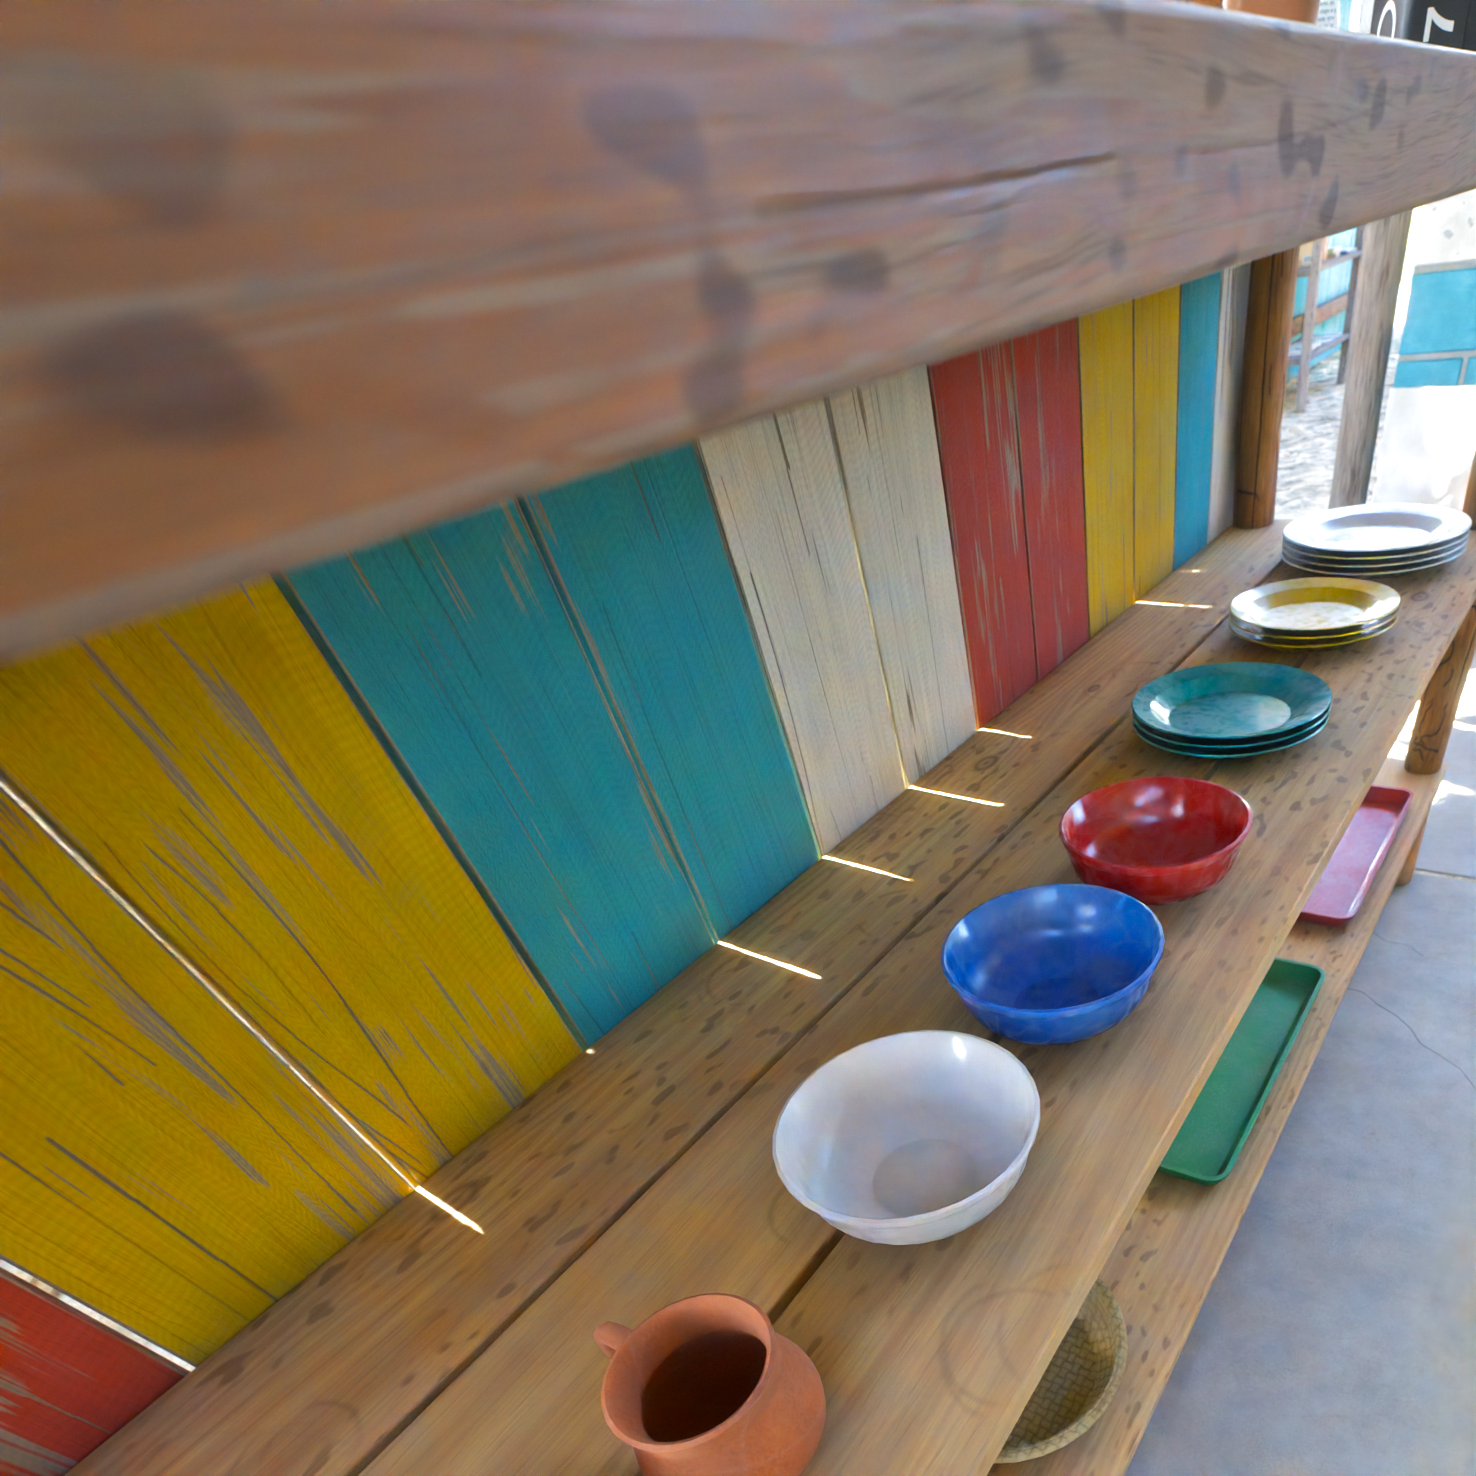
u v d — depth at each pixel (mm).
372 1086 512
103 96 61
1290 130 221
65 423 63
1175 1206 931
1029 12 132
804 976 663
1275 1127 993
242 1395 456
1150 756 859
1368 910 1261
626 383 97
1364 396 2661
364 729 455
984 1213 447
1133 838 723
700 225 99
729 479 597
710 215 100
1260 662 994
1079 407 938
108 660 367
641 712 591
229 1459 431
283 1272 500
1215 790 685
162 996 416
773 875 747
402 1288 495
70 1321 422
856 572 726
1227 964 618
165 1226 444
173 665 385
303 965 463
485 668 497
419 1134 545
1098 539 1058
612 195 90
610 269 92
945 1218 426
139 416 66
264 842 432
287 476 75
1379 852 1356
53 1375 423
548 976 590
